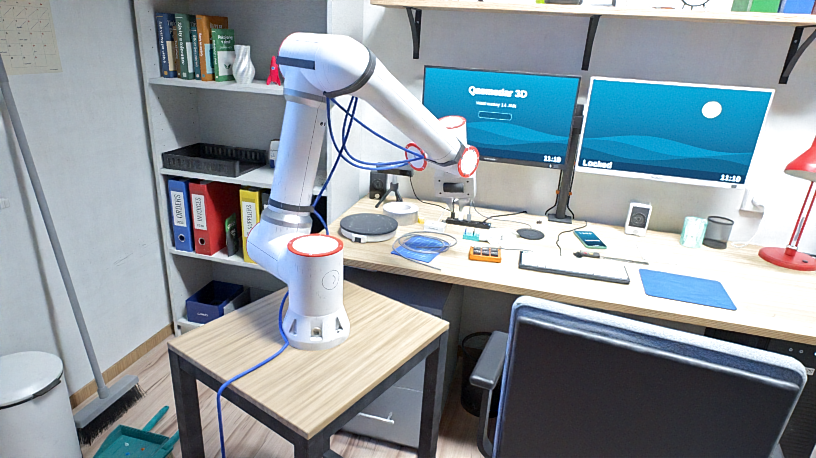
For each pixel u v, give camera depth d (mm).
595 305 1392
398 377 1069
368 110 2105
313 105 1071
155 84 2022
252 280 2533
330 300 1062
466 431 1922
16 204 1603
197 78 2012
